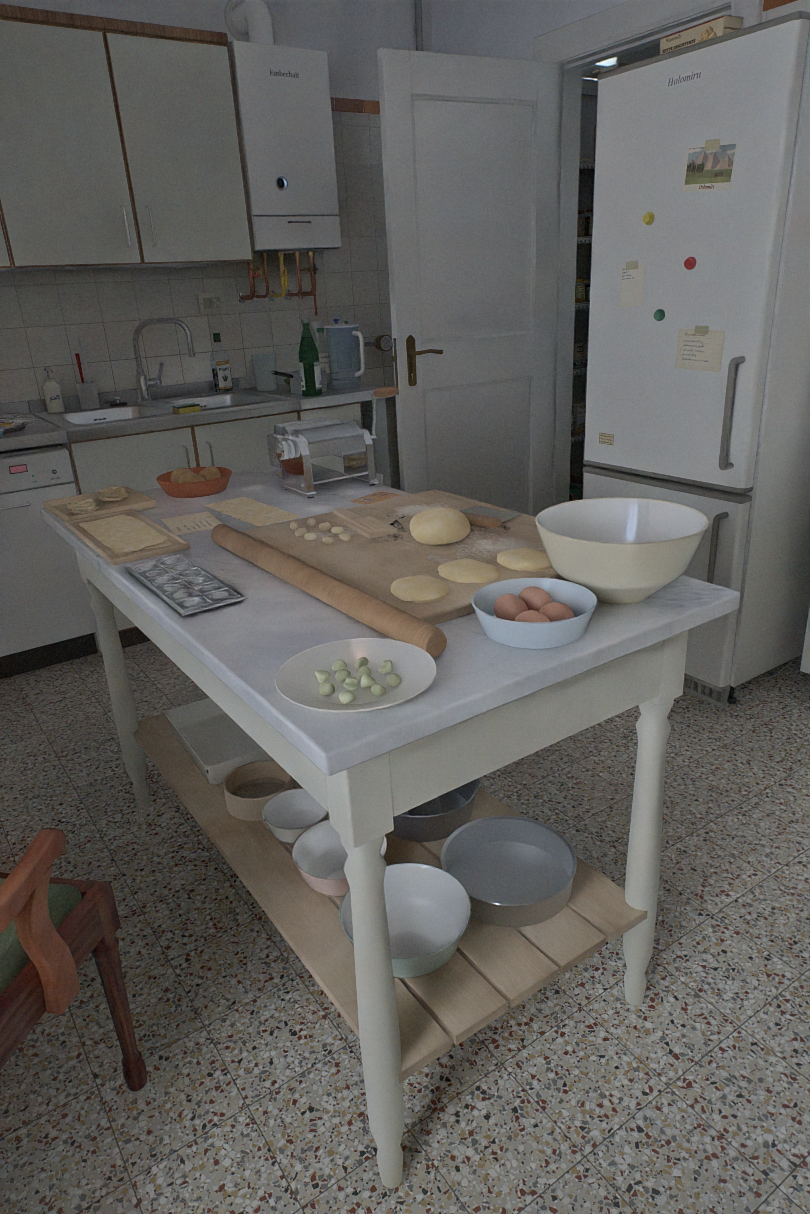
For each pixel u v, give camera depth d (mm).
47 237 2840
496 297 3389
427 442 3449
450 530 1417
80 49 2742
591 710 1178
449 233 3198
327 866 1574
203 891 1899
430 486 3525
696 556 2414
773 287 2049
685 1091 1384
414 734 921
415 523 1443
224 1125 1370
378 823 999
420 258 3177
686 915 1753
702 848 1950
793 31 1842
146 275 3369
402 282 3159
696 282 2189
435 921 1411
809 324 2180
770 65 1899
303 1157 1313
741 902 1781
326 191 3369
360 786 964
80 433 2816
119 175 2911
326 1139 1338
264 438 3230
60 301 3218
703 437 2291
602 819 2071
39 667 3087
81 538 1666
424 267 3196
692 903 1785
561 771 2278
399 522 1596
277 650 1109
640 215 2279
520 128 3210
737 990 1569
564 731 1156
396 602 1198
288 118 3201
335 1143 1331
